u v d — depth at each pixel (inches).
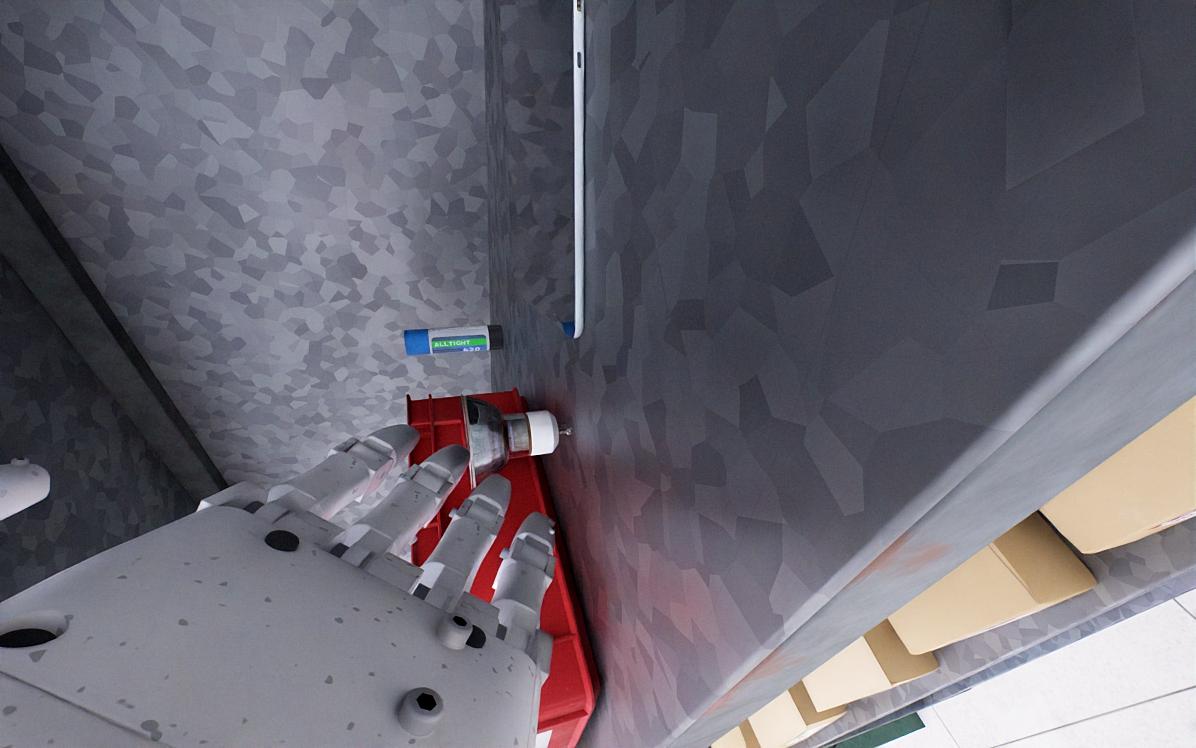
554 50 7.64
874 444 2.89
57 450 16.96
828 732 26.76
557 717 9.73
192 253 17.87
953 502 2.71
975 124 2.18
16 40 13.04
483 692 3.20
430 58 15.87
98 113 14.51
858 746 44.07
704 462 4.87
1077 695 34.18
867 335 2.85
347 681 2.73
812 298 3.24
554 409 11.47
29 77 13.58
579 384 9.09
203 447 24.09
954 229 2.32
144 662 2.25
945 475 2.50
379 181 17.98
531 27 8.88
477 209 19.75
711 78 4.07
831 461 3.23
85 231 16.46
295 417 24.42
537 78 8.85
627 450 6.98
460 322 23.29
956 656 19.17
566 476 11.00
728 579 4.66
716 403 4.53
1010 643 17.19
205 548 3.07
